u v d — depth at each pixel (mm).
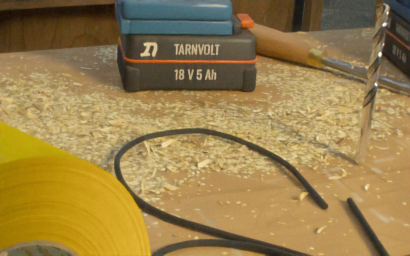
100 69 704
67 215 238
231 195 492
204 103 641
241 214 470
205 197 487
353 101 667
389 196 505
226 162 534
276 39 754
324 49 813
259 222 462
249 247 428
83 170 238
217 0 640
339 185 515
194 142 559
